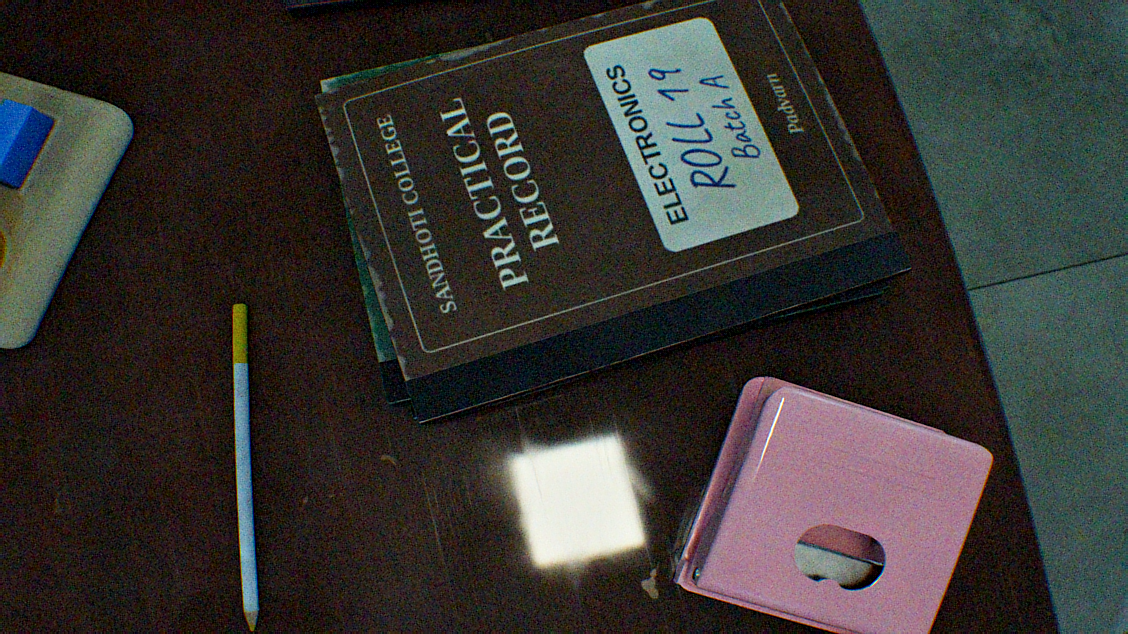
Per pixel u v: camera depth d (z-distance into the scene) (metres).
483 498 0.490
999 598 0.476
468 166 0.489
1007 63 1.355
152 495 0.490
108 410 0.500
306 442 0.497
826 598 0.414
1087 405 1.238
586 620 0.476
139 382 0.504
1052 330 1.263
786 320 0.507
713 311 0.472
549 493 0.491
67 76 0.546
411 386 0.464
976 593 0.476
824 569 0.434
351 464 0.494
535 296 0.474
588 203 0.485
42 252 0.503
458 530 0.486
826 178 0.487
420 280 0.476
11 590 0.477
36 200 0.508
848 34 0.549
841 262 0.477
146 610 0.476
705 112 0.496
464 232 0.481
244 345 0.501
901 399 0.500
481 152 0.491
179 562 0.482
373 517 0.488
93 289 0.516
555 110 0.496
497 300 0.473
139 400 0.501
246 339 0.503
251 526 0.480
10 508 0.487
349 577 0.481
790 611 0.417
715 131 0.493
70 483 0.491
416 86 0.500
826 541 0.463
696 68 0.501
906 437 0.421
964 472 0.418
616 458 0.494
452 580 0.481
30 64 0.549
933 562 0.414
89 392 0.502
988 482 0.490
